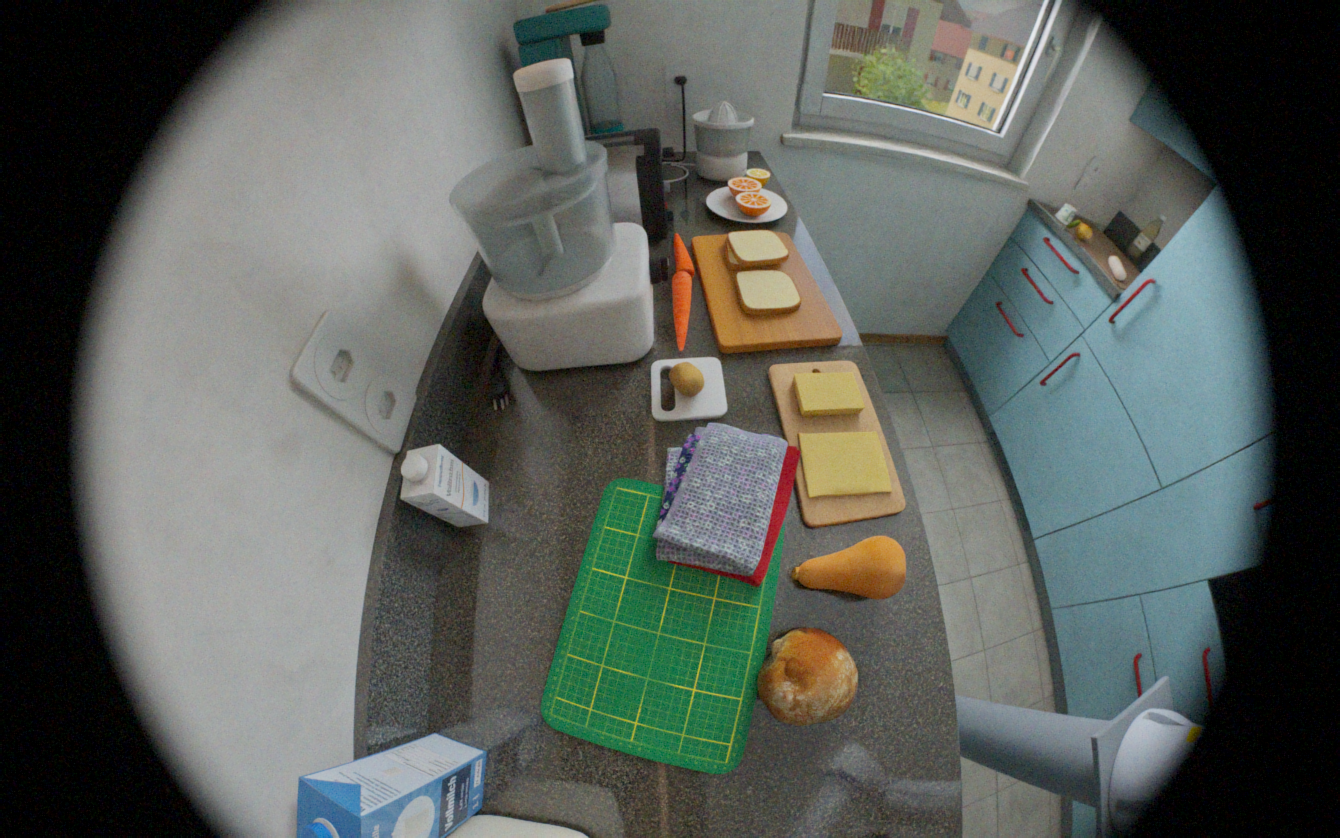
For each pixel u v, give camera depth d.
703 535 0.373
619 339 0.461
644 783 0.279
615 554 0.393
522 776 0.280
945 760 0.257
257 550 0.174
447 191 0.427
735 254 0.573
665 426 0.468
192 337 0.126
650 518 0.411
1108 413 0.743
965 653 1.012
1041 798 0.664
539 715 0.314
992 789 0.741
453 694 0.320
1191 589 0.413
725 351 0.514
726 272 0.582
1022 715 0.426
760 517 0.375
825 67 0.704
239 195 0.138
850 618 0.347
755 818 0.255
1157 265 0.484
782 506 0.397
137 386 0.089
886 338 1.669
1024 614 1.037
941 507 1.287
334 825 0.118
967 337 1.440
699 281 0.599
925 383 1.573
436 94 0.348
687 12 0.556
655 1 0.529
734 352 0.516
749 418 0.468
